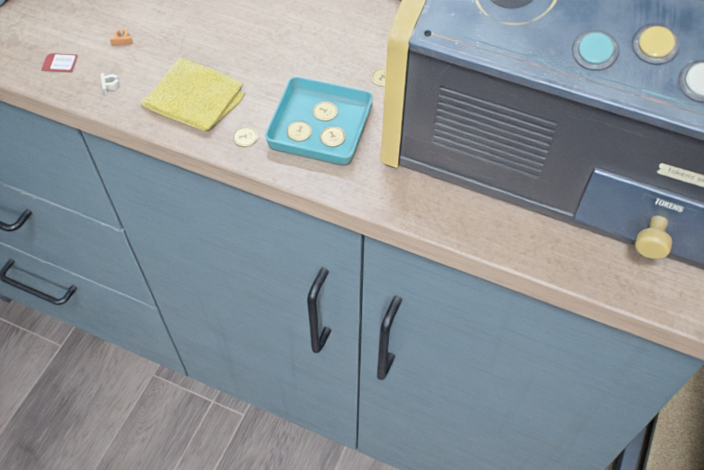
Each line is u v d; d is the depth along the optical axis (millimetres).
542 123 601
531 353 775
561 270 658
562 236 676
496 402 901
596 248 669
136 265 1039
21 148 900
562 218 677
